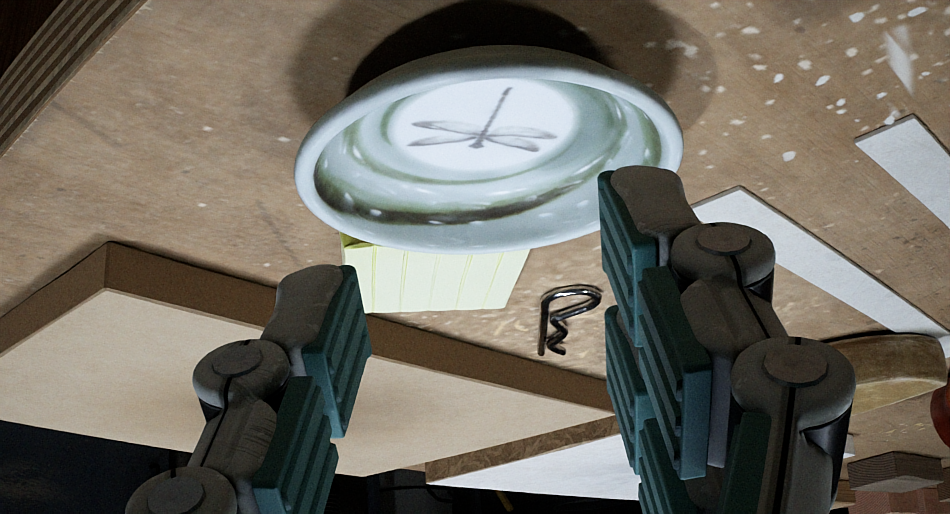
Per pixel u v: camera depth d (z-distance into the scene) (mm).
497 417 497
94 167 265
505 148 254
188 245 320
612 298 391
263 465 123
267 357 143
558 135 248
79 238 309
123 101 235
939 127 263
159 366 386
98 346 359
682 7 210
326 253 333
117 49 214
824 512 92
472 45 223
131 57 217
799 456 94
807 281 385
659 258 135
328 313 153
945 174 289
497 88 226
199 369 143
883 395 472
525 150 255
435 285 339
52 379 398
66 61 228
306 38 217
